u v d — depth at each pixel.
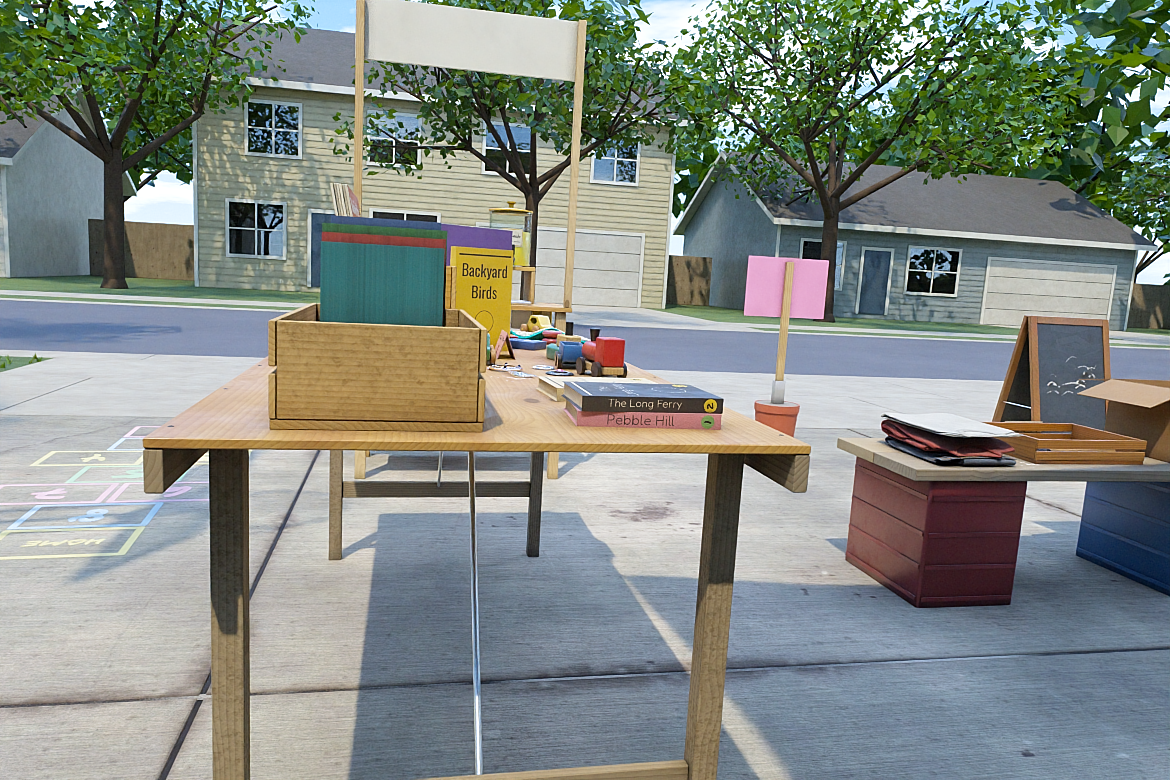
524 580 2.491
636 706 1.796
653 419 1.051
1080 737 1.771
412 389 0.939
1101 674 2.077
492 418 1.058
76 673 1.803
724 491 1.094
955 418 2.662
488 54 3.398
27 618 2.054
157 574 2.379
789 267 4.140
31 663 1.835
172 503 3.056
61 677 1.783
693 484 3.776
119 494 3.125
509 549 2.759
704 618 1.120
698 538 2.990
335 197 1.384
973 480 2.395
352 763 1.536
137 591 2.253
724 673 1.138
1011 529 2.467
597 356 1.512
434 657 1.969
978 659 2.124
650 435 1.003
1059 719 1.842
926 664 2.078
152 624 2.060
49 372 6.013
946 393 7.785
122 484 3.265
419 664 1.931
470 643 2.053
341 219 1.054
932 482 2.389
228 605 0.985
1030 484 4.161
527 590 2.414
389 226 1.067
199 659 1.896
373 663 1.923
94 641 1.954
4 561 2.412
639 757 1.606
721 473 1.089
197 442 0.853
